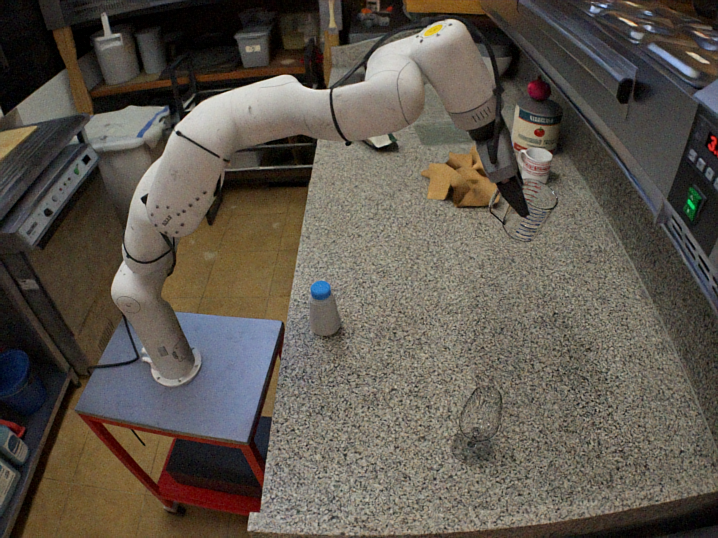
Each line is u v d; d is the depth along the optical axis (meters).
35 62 1.922
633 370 0.844
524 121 1.391
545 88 1.371
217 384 1.034
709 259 0.466
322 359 0.907
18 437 1.448
